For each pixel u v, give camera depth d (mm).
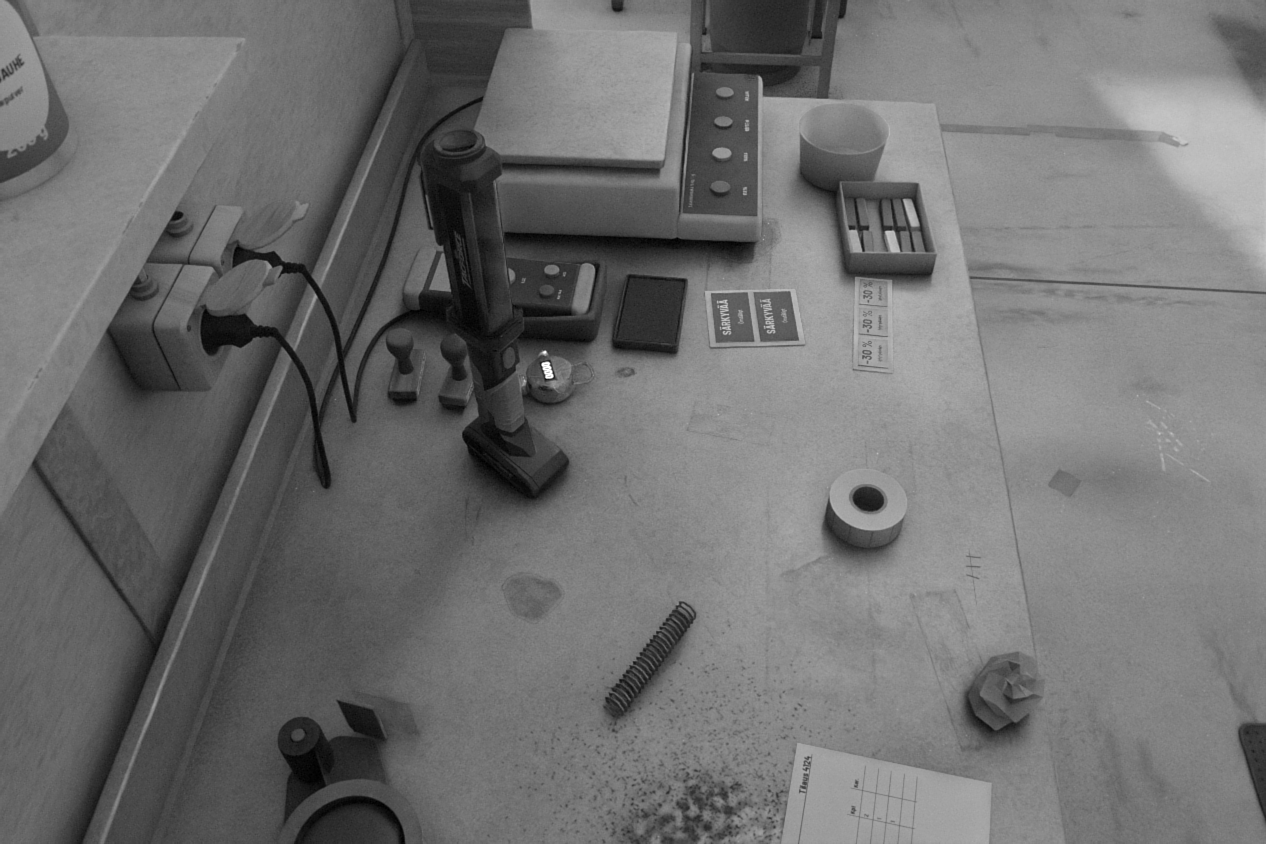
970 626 900
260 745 840
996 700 819
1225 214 2600
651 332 1122
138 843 768
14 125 452
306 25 1084
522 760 830
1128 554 1956
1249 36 3159
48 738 702
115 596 781
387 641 900
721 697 862
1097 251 2513
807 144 1261
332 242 1133
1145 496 2042
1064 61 3066
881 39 3153
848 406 1063
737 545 958
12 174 462
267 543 967
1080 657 1821
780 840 785
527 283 1132
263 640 902
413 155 1344
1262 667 1799
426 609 920
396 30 1387
